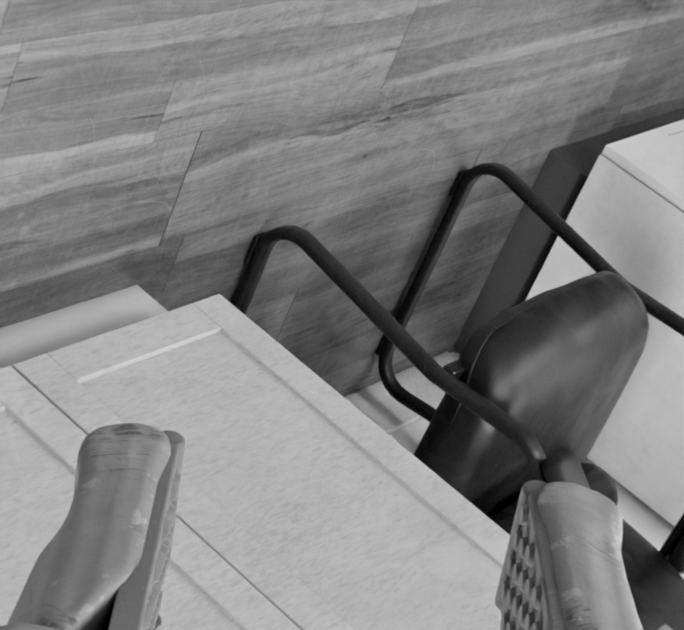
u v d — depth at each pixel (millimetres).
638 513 3534
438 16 2824
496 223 3518
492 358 2683
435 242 3301
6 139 2176
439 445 2728
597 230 3460
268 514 2183
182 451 239
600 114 3589
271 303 2982
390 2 2683
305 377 2434
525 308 2775
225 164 2601
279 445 2302
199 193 2594
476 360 2683
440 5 2808
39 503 2049
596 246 3469
